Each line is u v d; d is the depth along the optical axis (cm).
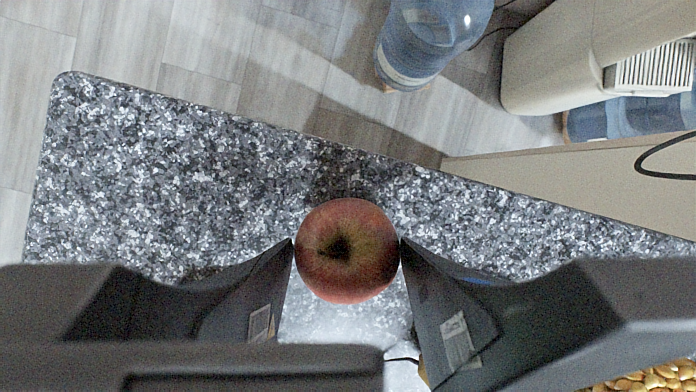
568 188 49.9
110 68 101.3
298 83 105.5
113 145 17.9
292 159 18.6
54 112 17.5
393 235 14.4
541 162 58.0
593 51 69.9
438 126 110.0
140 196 18.3
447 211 19.6
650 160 38.2
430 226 19.6
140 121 17.9
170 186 18.4
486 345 6.7
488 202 19.7
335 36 104.6
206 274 19.1
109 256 18.6
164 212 18.5
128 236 18.5
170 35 101.4
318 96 106.3
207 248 18.9
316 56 104.9
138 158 18.1
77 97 17.5
